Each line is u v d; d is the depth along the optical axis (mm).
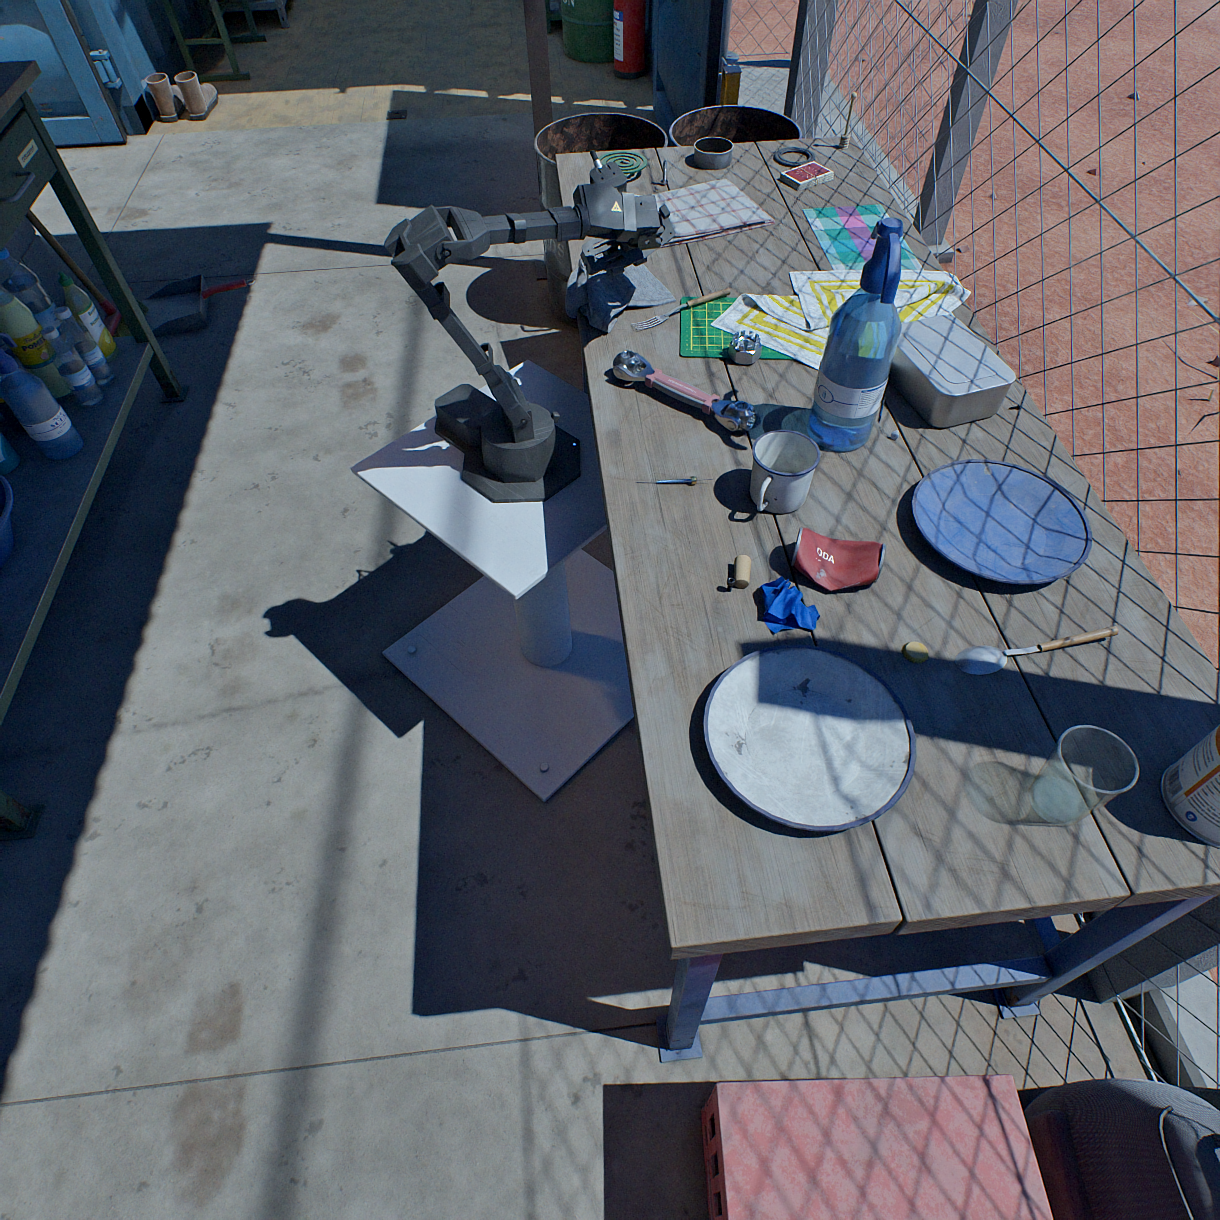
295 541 2108
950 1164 1031
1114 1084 1090
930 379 1177
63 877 1568
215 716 1786
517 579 1266
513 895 1536
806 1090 1083
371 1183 1263
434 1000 1424
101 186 3362
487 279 2882
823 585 1013
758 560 1055
